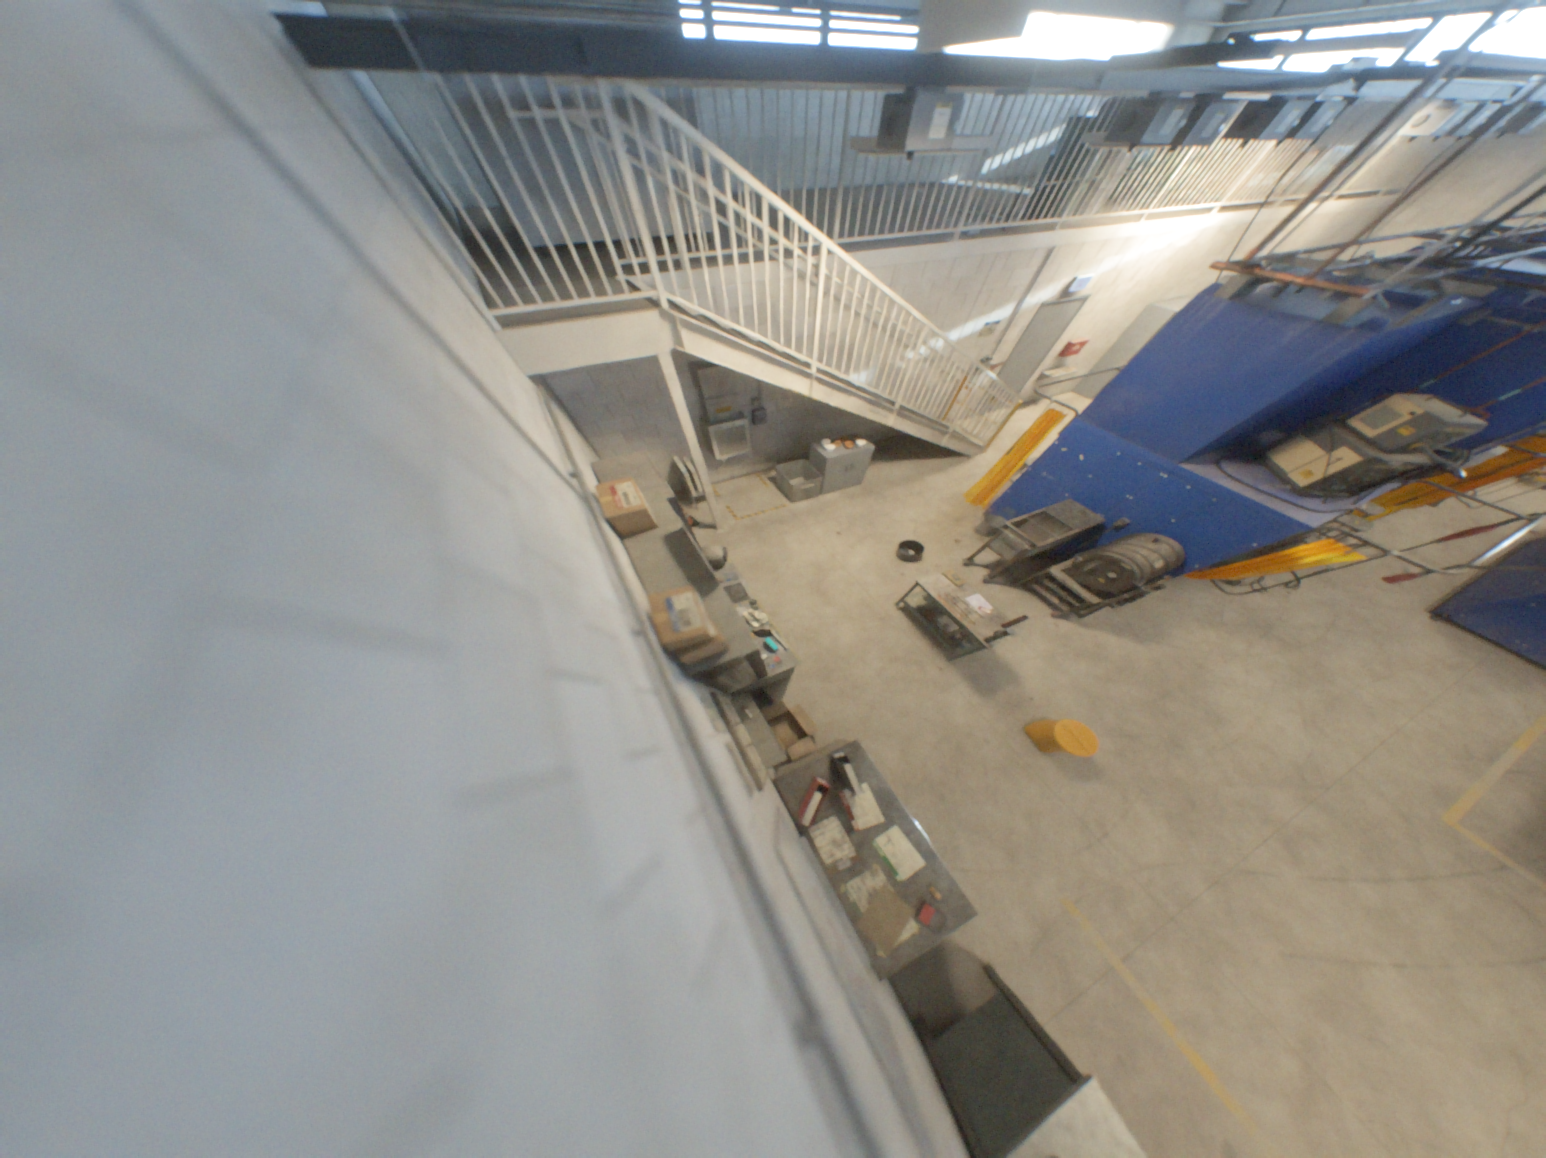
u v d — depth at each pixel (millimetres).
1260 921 2514
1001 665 3686
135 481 241
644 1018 382
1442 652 3776
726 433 4411
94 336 265
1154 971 2367
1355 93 2805
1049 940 2456
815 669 3659
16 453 200
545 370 2327
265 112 784
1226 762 3133
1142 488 3295
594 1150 272
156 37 555
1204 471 2943
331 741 261
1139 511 3408
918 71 1784
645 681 1049
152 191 386
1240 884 2635
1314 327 2141
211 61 682
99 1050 138
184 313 342
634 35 1384
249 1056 166
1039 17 1006
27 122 305
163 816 179
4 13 341
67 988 139
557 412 2835
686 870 648
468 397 990
